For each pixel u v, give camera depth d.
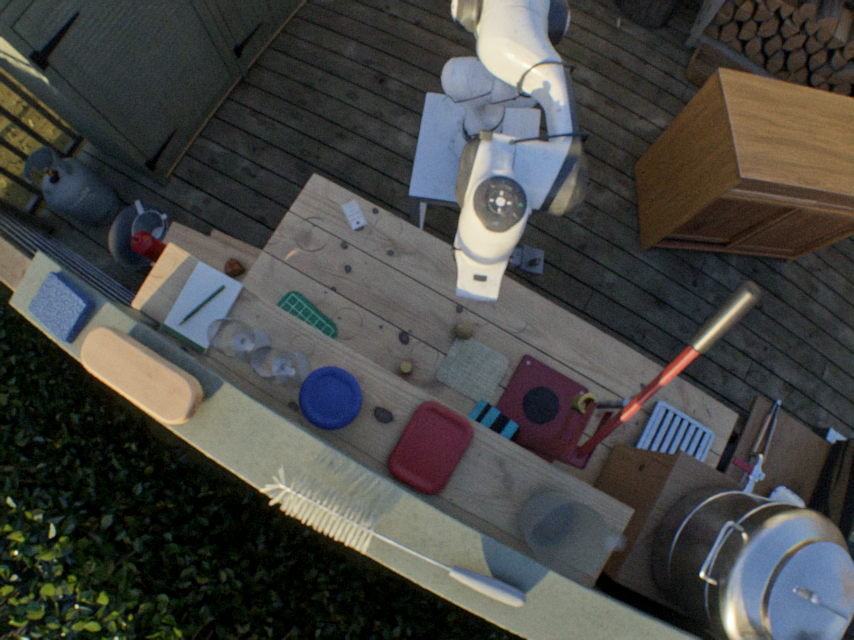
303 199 1.289
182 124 2.081
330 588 1.665
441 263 1.263
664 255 2.164
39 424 1.445
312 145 2.239
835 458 1.193
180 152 2.172
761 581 0.558
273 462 0.545
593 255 2.162
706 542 0.678
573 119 0.634
